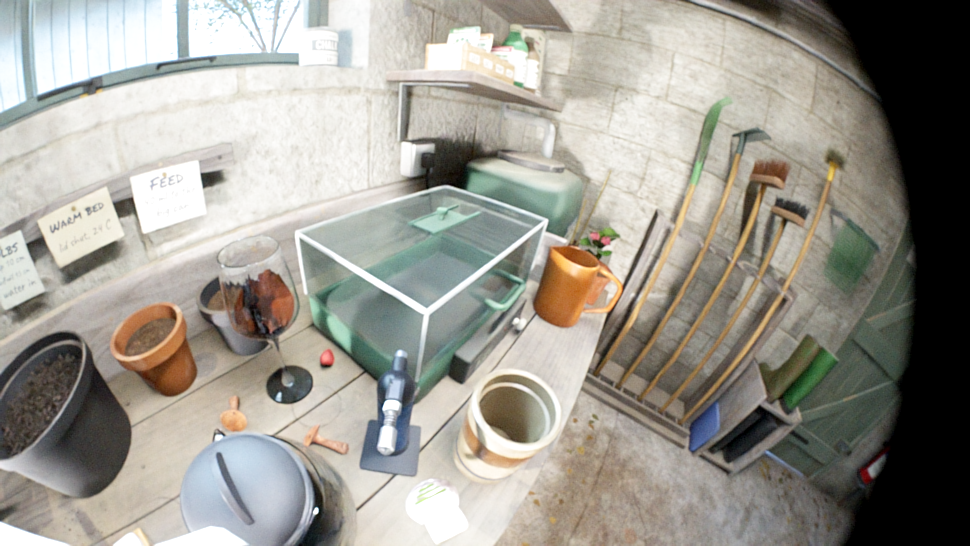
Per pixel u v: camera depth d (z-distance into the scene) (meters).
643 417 1.127
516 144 1.202
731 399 0.804
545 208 0.705
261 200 0.497
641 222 1.122
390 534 0.249
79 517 0.160
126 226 0.326
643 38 0.714
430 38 0.581
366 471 0.313
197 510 0.134
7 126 0.151
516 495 0.284
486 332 0.446
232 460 0.168
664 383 1.254
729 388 0.862
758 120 0.492
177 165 0.339
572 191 0.721
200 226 0.428
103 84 0.269
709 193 0.810
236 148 0.415
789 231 0.528
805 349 0.416
